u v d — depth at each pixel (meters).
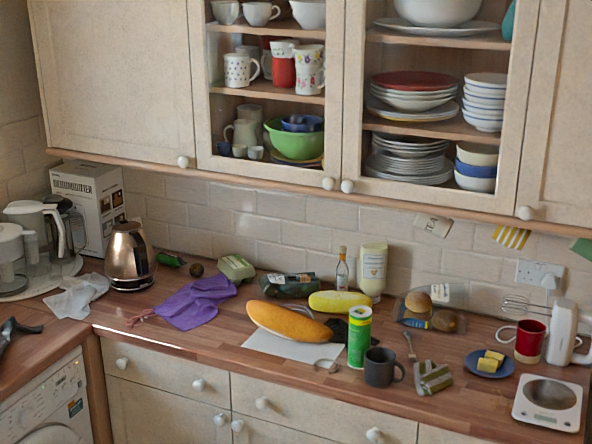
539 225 1.861
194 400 2.275
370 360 2.046
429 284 2.421
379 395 1.966
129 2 2.150
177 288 2.549
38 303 2.443
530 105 1.772
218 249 2.743
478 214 1.922
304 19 1.989
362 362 2.075
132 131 2.321
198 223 2.738
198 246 2.779
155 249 2.859
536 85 1.749
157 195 2.771
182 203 2.736
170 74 2.182
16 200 2.707
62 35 2.298
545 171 1.821
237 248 2.703
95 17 2.220
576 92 1.722
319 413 2.076
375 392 1.978
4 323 2.245
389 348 2.187
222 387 2.201
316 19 1.976
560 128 1.768
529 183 1.843
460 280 2.368
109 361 2.373
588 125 1.738
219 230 2.708
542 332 2.071
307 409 2.090
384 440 2.013
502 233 2.016
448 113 1.970
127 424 2.461
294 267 2.626
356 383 2.017
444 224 2.094
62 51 2.321
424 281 2.425
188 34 2.103
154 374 2.306
